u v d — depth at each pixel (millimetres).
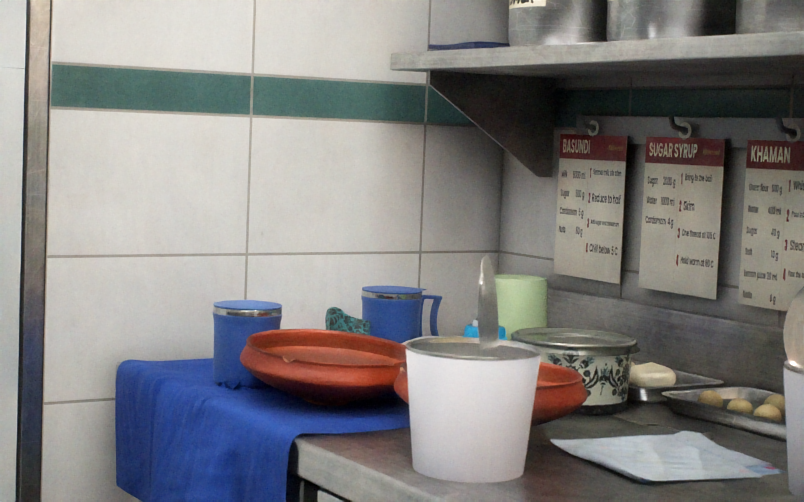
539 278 1881
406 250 2236
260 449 1565
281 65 2101
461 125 2270
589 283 2131
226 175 2070
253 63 2078
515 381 1342
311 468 1483
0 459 1939
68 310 1965
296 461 1511
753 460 1478
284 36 2100
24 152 1931
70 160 1950
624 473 1387
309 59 2124
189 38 2025
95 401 1995
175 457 1718
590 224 2103
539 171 2190
